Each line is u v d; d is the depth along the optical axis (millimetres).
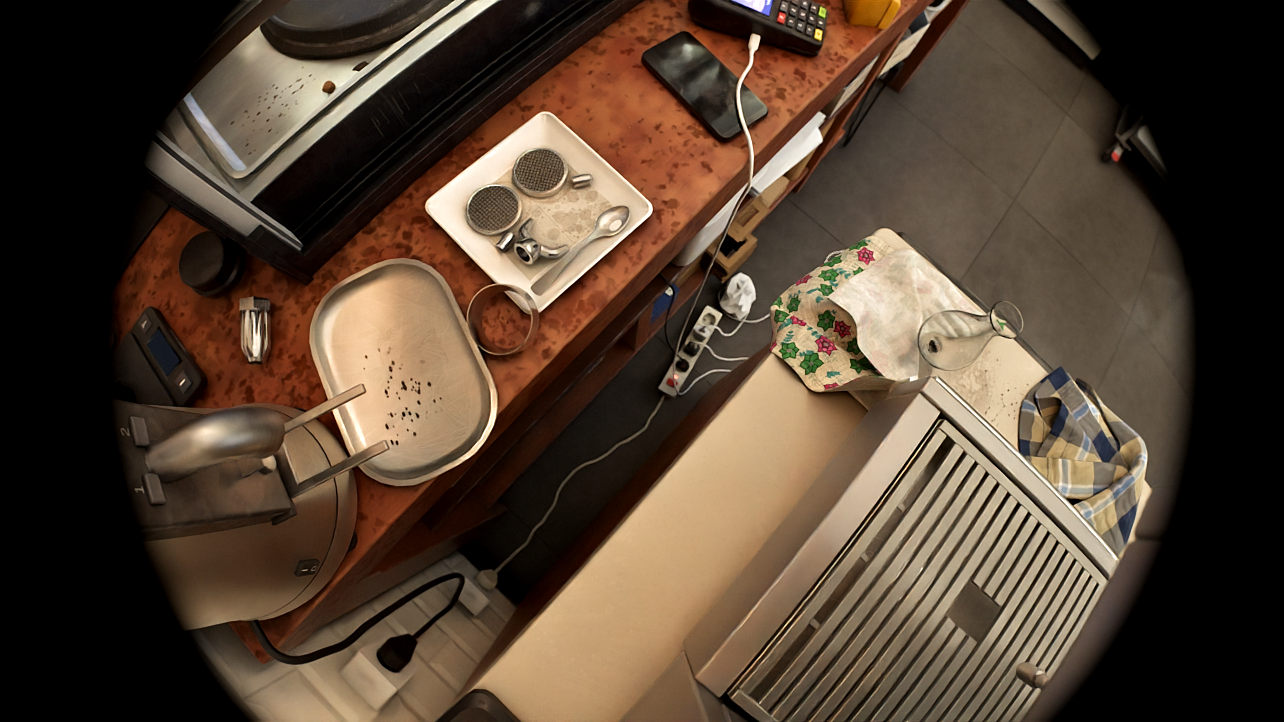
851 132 1493
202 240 417
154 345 414
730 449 393
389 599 700
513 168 481
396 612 686
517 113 509
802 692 259
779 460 394
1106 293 1442
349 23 404
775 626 268
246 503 270
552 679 348
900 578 276
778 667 290
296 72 421
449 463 417
